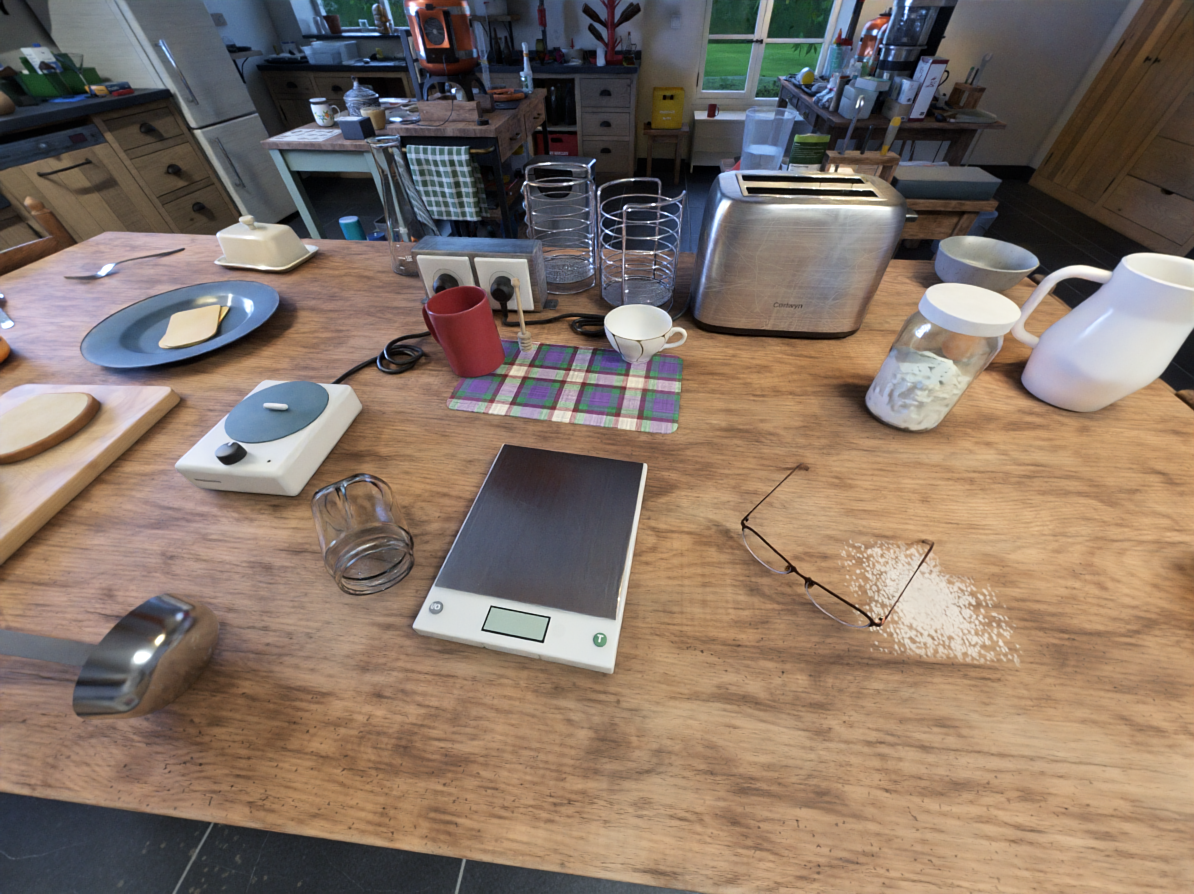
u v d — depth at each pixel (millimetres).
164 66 2573
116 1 2374
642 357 602
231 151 3011
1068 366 517
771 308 631
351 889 902
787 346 655
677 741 310
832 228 548
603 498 432
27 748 310
